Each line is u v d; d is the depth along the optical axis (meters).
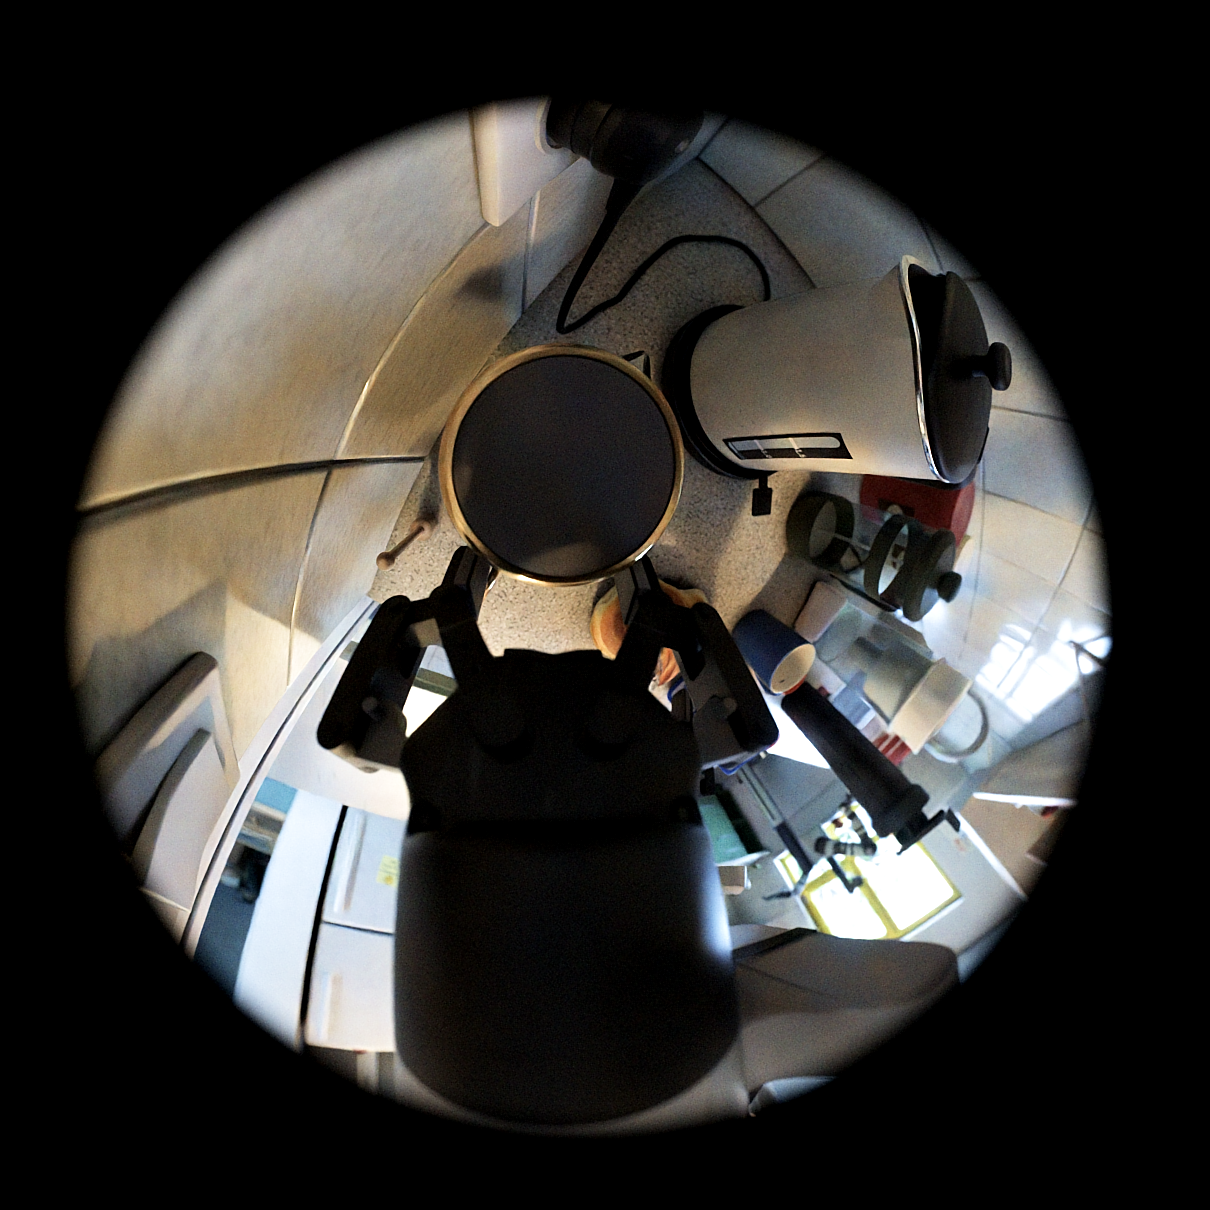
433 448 0.219
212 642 0.056
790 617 0.417
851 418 0.109
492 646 0.327
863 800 0.320
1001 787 0.328
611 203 0.052
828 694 0.535
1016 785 0.253
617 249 0.155
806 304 0.094
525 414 0.088
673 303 0.189
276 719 0.137
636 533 0.118
